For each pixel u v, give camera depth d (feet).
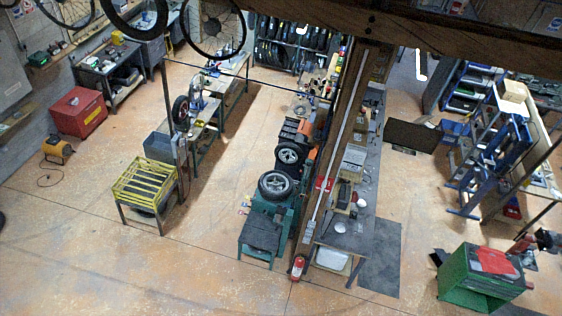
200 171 18.338
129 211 15.637
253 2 6.944
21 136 16.955
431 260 16.058
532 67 6.356
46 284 13.618
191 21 26.184
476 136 17.997
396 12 6.756
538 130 15.180
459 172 19.491
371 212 13.980
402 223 17.332
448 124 22.363
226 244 15.577
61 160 17.917
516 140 14.431
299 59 23.916
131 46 20.816
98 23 19.861
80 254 14.587
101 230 15.438
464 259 13.147
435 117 23.680
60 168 17.559
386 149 20.969
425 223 17.473
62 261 14.307
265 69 25.658
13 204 15.891
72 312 13.019
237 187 17.852
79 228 15.398
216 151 19.449
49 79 17.677
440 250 15.854
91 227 15.490
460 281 13.129
